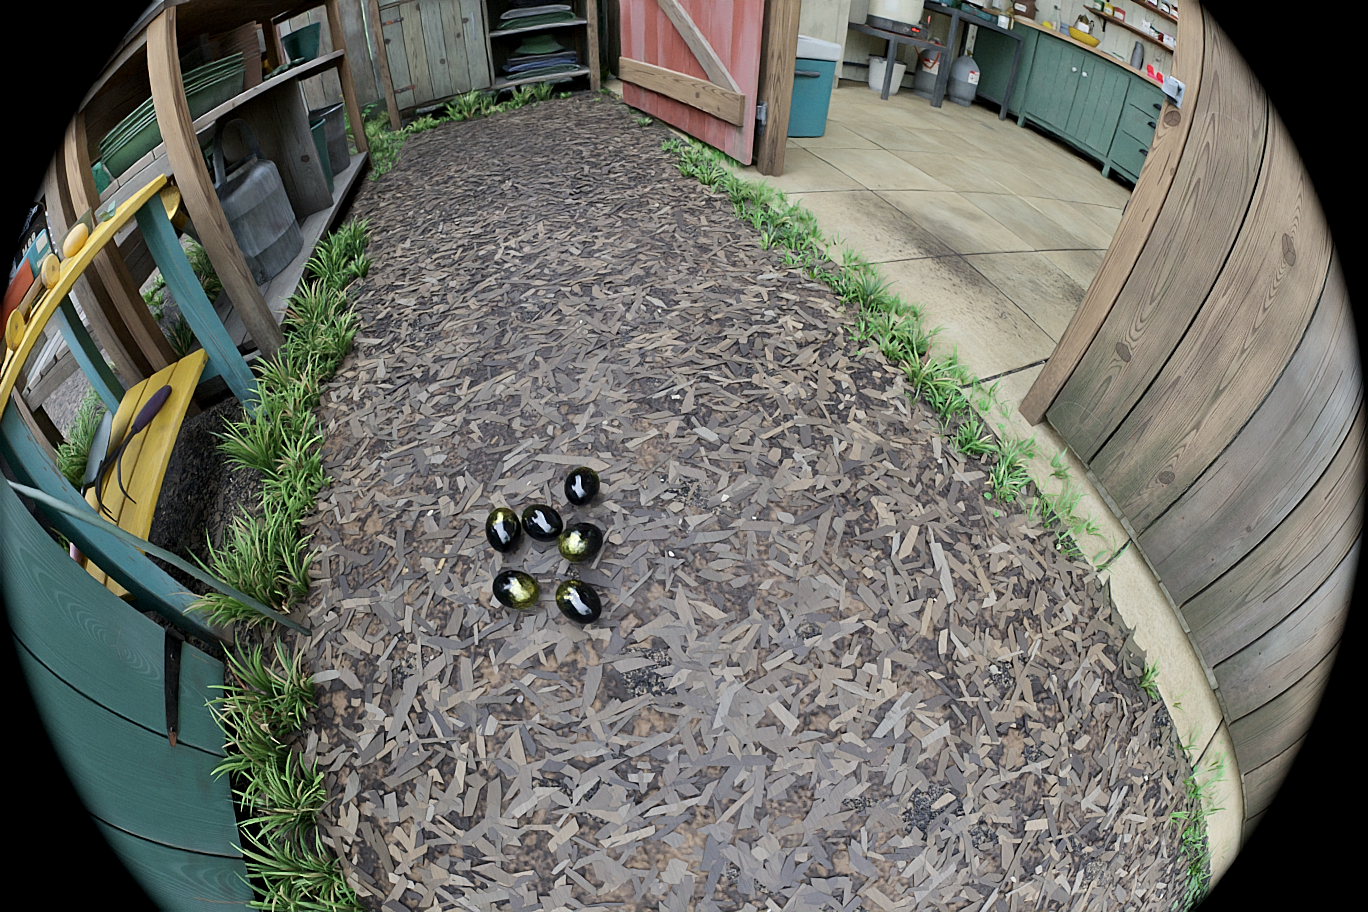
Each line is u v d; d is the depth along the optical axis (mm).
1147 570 555
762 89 1174
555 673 505
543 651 521
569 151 1487
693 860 385
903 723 464
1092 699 448
